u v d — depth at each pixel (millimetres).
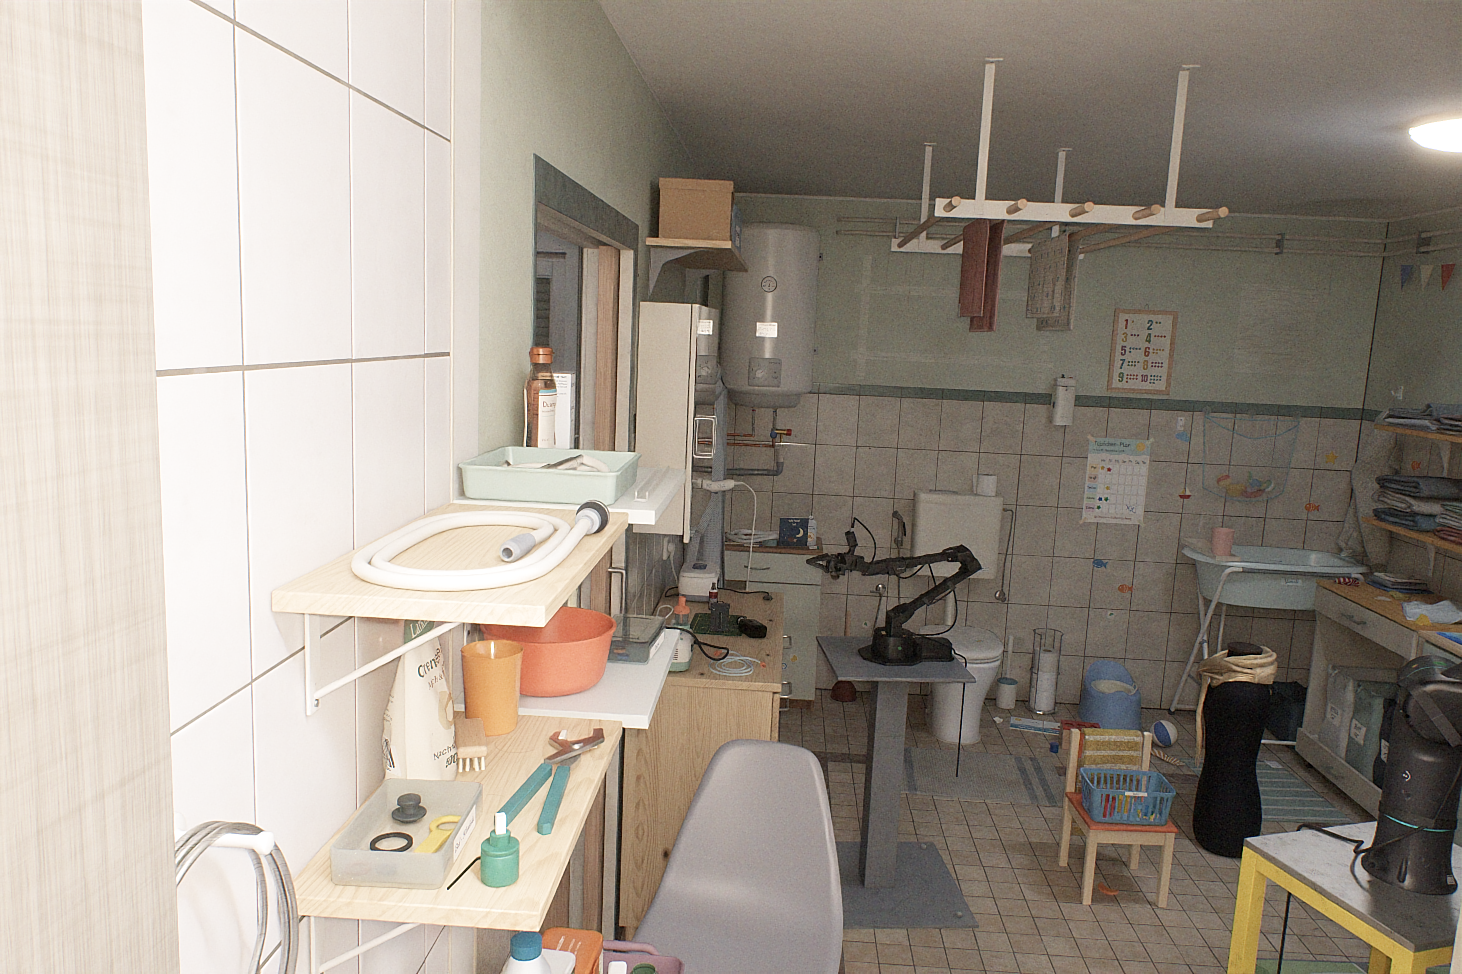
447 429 1304
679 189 2964
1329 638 4627
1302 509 5172
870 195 4946
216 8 747
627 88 2504
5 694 467
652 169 3002
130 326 532
